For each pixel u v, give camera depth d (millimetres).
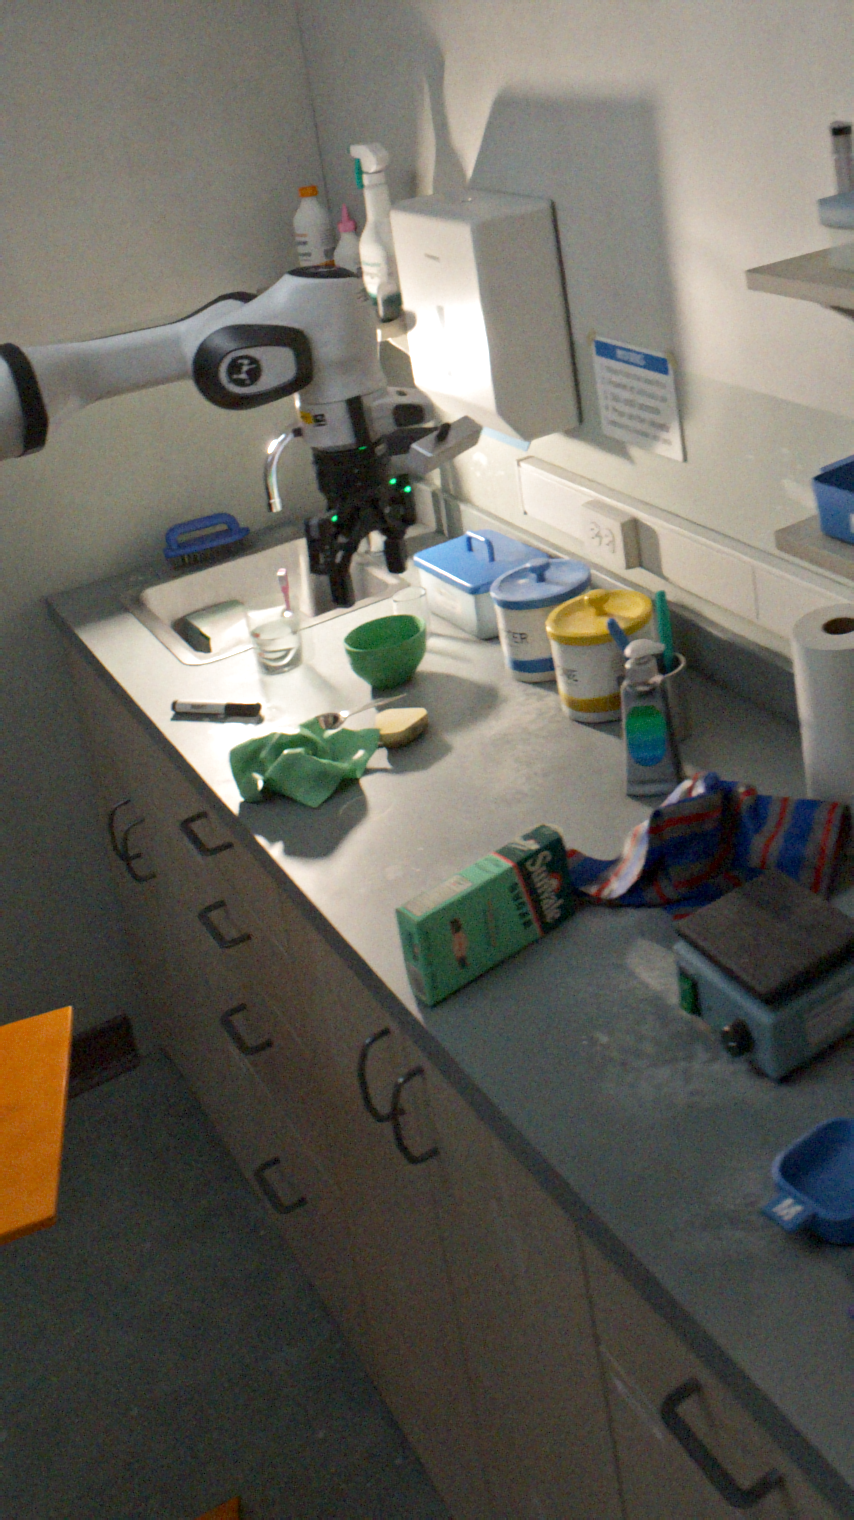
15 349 1476
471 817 1797
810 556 1450
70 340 2629
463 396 2251
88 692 2529
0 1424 2078
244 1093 2202
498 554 2345
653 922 1568
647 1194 1219
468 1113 1437
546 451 2376
